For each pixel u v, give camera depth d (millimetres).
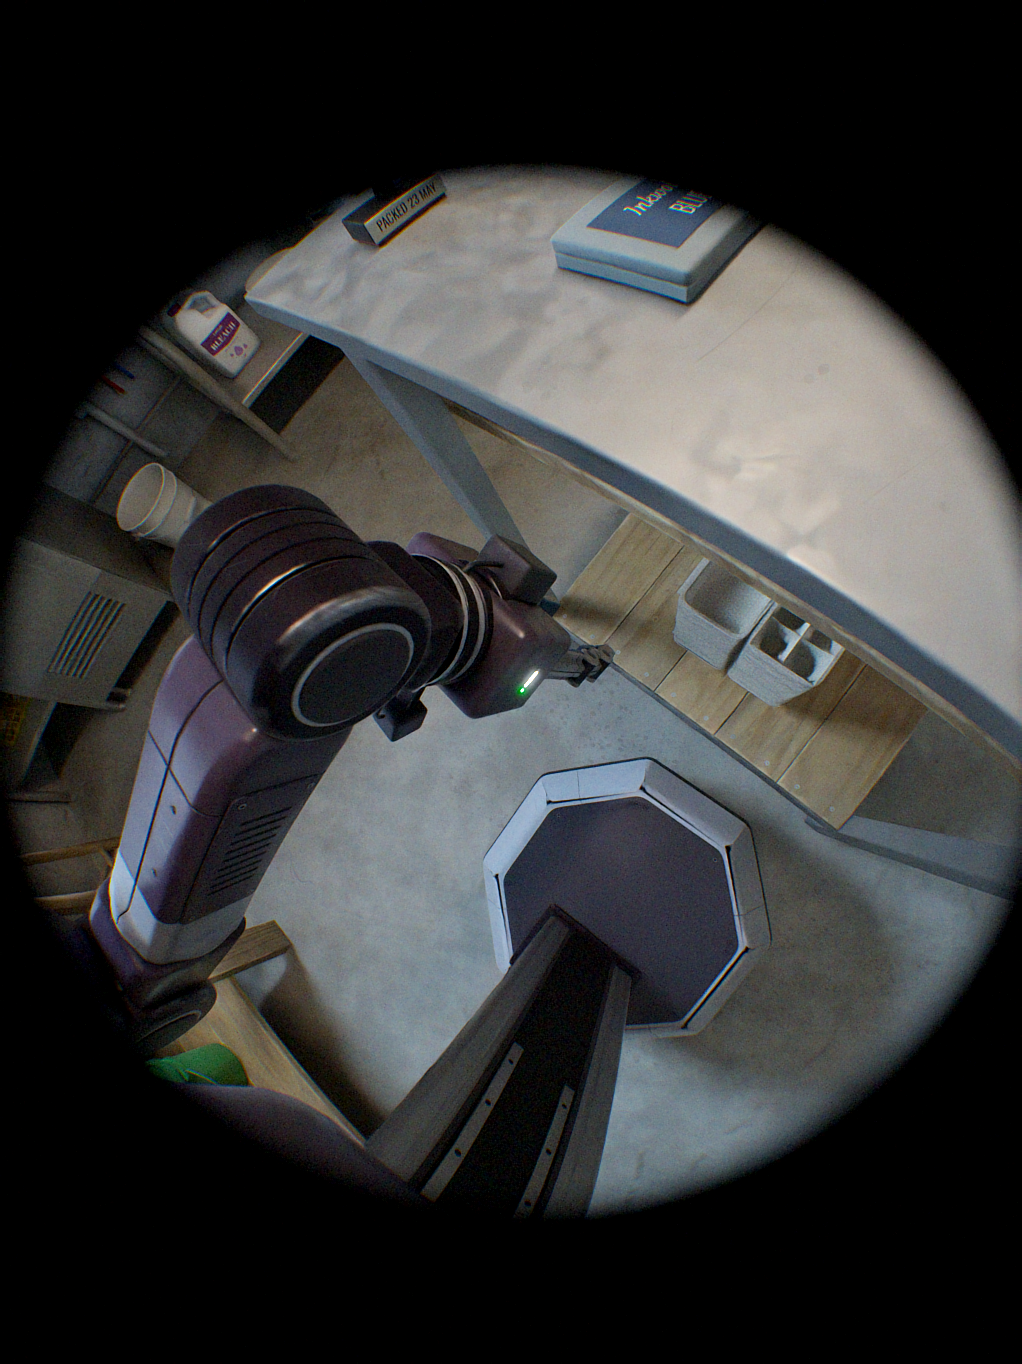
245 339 1218
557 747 1067
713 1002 693
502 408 189
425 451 457
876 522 140
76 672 1263
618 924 730
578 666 320
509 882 788
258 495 145
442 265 213
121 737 1487
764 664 608
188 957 220
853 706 740
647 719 1023
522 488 1205
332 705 151
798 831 904
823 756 741
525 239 202
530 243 200
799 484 149
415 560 202
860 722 733
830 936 853
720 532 159
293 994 1146
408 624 155
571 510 1157
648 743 1014
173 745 162
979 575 128
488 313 198
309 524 144
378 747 1194
